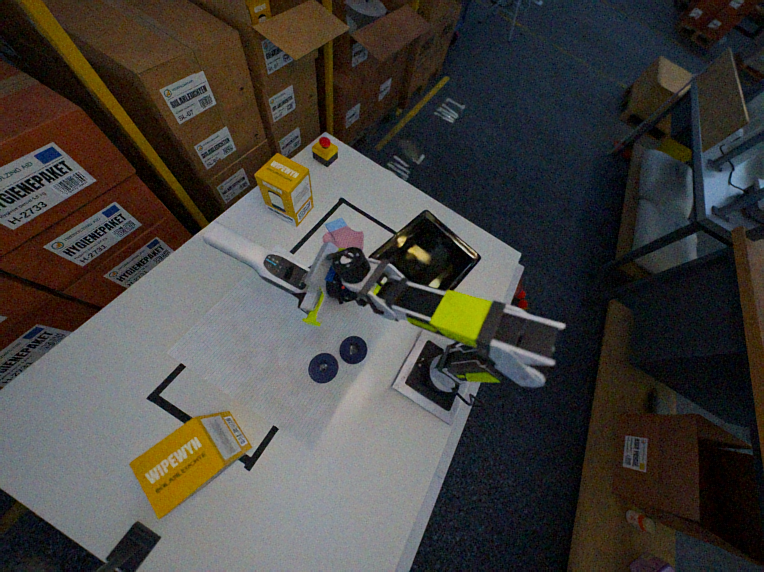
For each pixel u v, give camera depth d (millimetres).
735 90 1650
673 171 2193
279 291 759
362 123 1847
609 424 1379
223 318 698
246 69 917
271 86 1061
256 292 743
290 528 564
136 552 495
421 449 678
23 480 508
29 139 559
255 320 713
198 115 861
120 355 619
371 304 449
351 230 887
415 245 922
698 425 1176
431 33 1983
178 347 650
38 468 518
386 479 636
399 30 1469
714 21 4878
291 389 667
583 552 1121
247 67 916
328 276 494
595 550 1134
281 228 840
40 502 501
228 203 1191
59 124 585
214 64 819
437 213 1008
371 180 1002
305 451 623
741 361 1010
